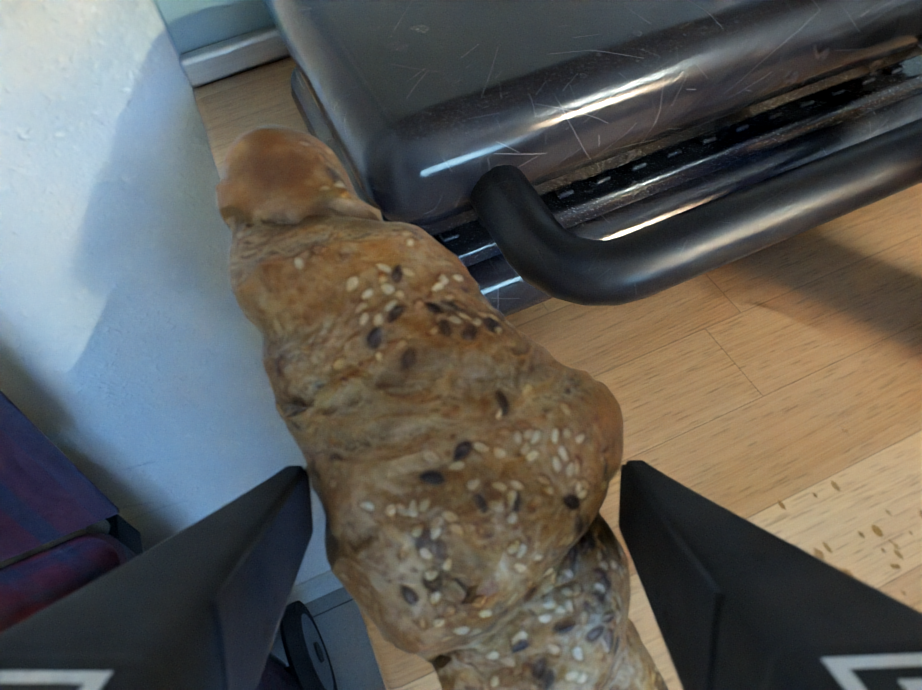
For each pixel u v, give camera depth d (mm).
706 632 94
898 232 339
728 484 270
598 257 219
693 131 288
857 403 285
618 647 134
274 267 129
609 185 300
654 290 225
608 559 136
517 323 330
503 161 244
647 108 253
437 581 119
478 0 280
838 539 252
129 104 497
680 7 260
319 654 1039
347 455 123
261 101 474
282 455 874
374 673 1104
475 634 123
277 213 136
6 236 529
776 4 258
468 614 120
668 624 112
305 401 129
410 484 118
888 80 325
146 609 86
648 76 247
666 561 113
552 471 120
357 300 127
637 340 317
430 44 262
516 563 120
